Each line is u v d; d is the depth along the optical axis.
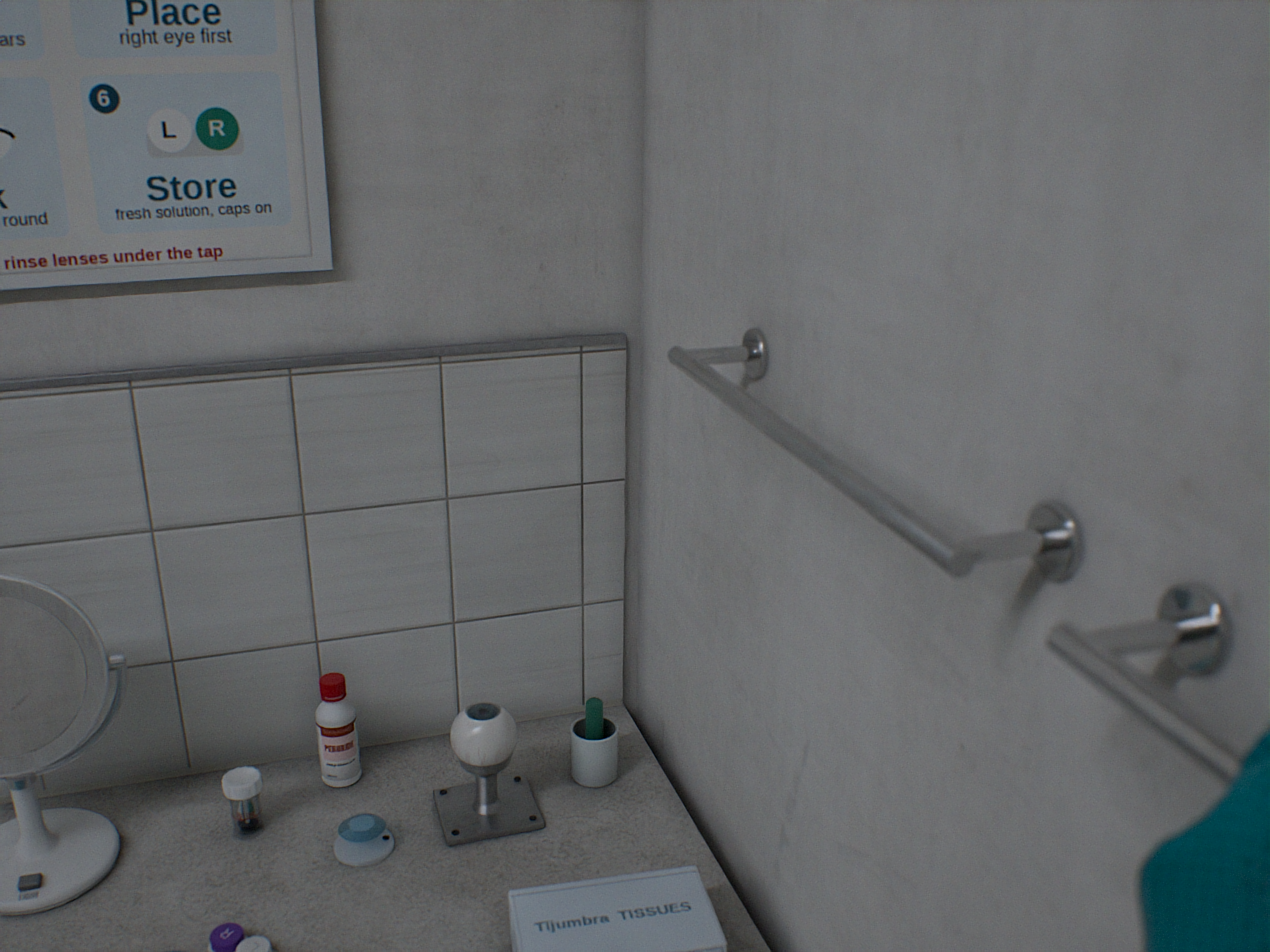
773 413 0.791
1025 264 0.620
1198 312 0.507
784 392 0.928
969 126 0.654
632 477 1.315
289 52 1.040
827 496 0.875
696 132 1.046
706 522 1.127
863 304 0.792
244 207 1.075
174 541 1.168
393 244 1.142
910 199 0.722
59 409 1.089
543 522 1.290
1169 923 0.428
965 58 0.650
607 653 1.376
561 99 1.144
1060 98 0.578
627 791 1.242
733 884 1.160
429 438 1.215
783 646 0.982
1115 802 0.594
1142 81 0.523
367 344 1.169
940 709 0.751
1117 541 0.574
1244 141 0.472
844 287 0.815
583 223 1.195
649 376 1.246
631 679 1.410
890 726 0.817
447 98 1.110
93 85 0.999
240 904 1.070
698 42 1.019
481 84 1.115
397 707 1.314
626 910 0.987
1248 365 0.483
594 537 1.316
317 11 1.047
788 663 0.976
